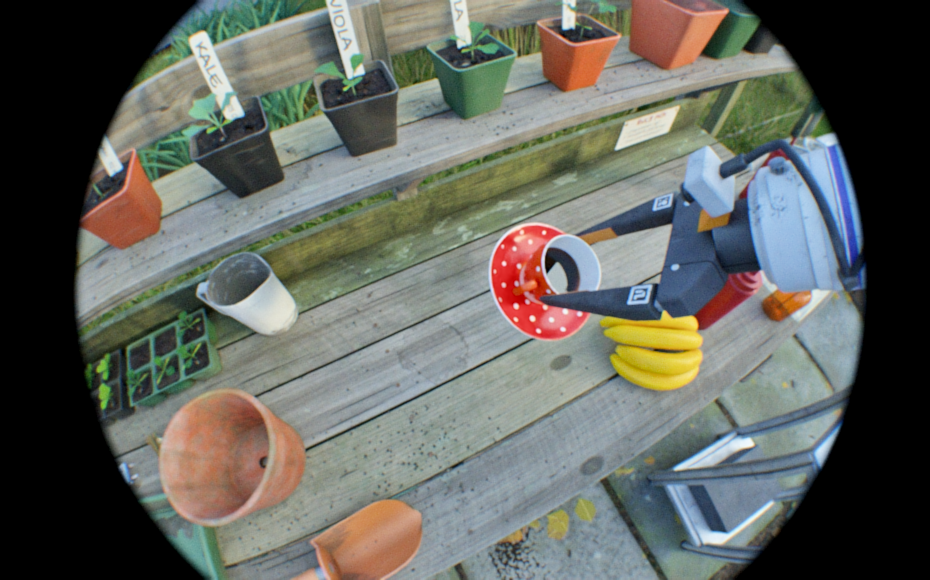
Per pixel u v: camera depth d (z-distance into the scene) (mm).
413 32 500
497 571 1095
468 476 537
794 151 174
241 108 387
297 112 2033
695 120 980
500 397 600
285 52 440
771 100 2417
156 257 364
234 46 400
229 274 602
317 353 648
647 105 2401
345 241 730
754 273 504
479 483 531
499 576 1086
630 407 584
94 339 572
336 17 356
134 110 382
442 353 642
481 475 537
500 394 602
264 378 623
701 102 917
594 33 464
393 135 427
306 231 672
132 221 348
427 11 483
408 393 606
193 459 464
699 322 631
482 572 1095
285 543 485
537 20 570
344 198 409
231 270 602
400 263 749
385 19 467
